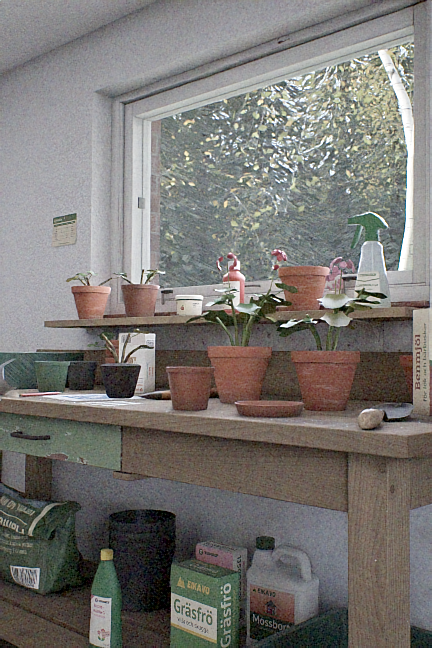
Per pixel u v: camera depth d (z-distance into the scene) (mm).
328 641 1686
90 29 2667
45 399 1776
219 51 2302
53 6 2494
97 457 1610
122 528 2040
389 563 1119
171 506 2330
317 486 1217
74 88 2744
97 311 2463
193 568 1656
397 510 1139
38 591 2178
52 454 1725
